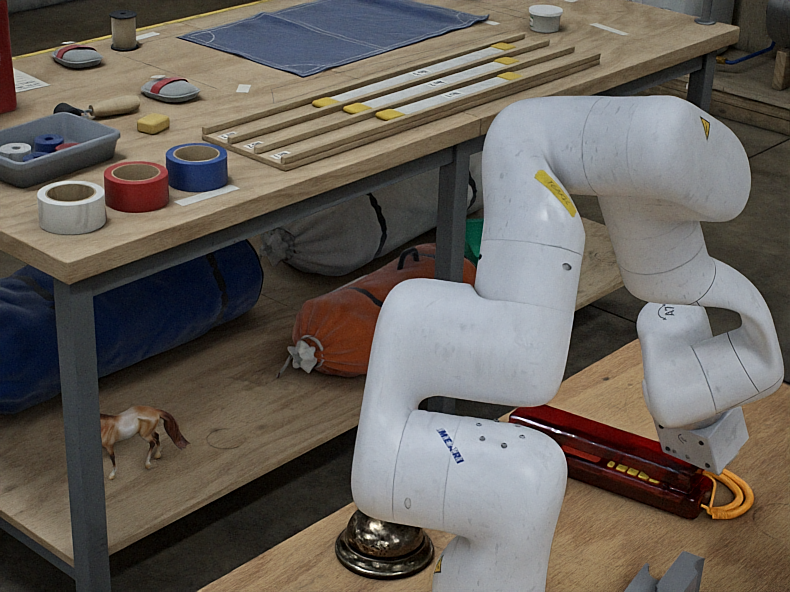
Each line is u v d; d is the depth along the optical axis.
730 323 3.911
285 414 3.019
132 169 2.461
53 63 3.103
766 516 1.678
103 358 3.045
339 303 3.119
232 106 2.894
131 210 2.400
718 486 1.730
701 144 1.226
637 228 1.356
